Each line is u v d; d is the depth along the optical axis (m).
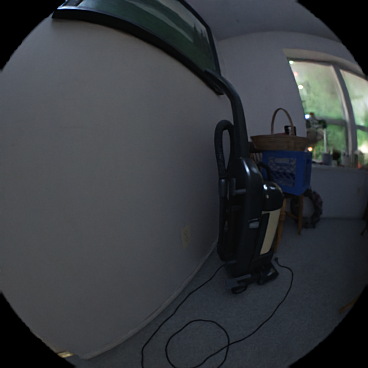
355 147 0.408
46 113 0.121
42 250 0.119
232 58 1.017
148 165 0.361
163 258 0.432
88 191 0.225
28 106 0.079
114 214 0.279
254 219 0.423
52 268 0.127
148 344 0.210
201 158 0.623
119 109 0.264
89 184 0.226
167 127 0.413
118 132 0.273
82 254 0.200
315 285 0.256
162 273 0.429
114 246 0.274
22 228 0.088
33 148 0.114
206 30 0.593
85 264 0.201
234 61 1.022
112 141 0.263
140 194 0.344
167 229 0.445
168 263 0.458
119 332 0.211
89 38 0.117
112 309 0.228
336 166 0.633
